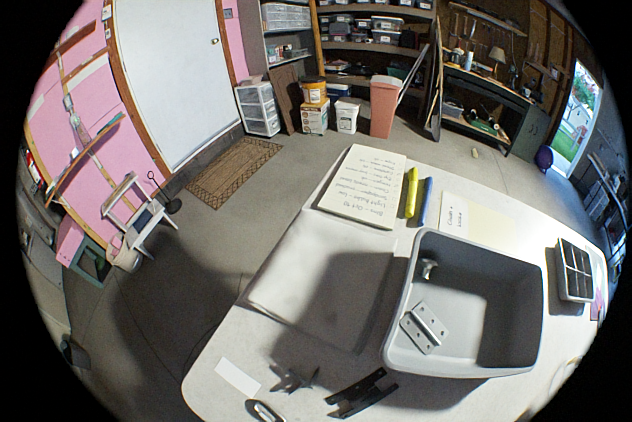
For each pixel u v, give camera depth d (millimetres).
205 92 1349
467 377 81
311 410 112
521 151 1550
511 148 1504
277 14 1340
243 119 1846
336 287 220
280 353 166
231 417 90
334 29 1766
